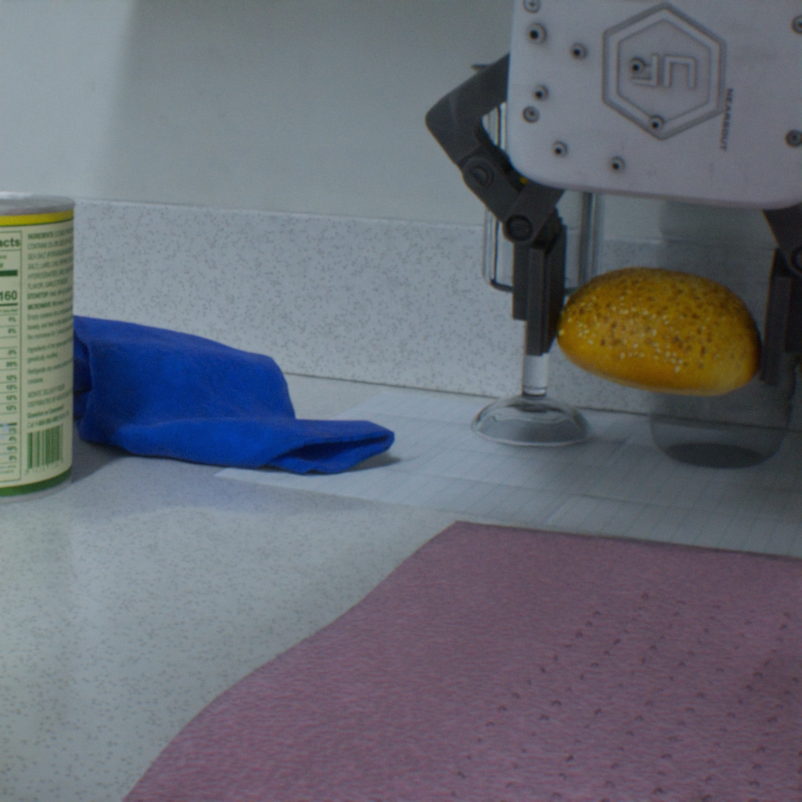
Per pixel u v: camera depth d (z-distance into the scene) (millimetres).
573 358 490
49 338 533
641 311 471
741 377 470
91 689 369
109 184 822
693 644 381
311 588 444
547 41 450
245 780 308
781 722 328
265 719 339
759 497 532
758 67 421
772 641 380
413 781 307
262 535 496
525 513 519
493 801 298
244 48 771
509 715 340
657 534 491
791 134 426
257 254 762
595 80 446
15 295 520
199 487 554
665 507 523
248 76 772
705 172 441
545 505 528
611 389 677
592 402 683
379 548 482
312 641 388
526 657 375
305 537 494
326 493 546
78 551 478
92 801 309
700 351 462
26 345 525
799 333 465
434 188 729
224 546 485
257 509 526
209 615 422
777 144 427
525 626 397
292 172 766
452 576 438
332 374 749
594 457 595
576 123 455
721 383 467
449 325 715
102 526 505
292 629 411
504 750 322
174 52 792
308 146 760
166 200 805
